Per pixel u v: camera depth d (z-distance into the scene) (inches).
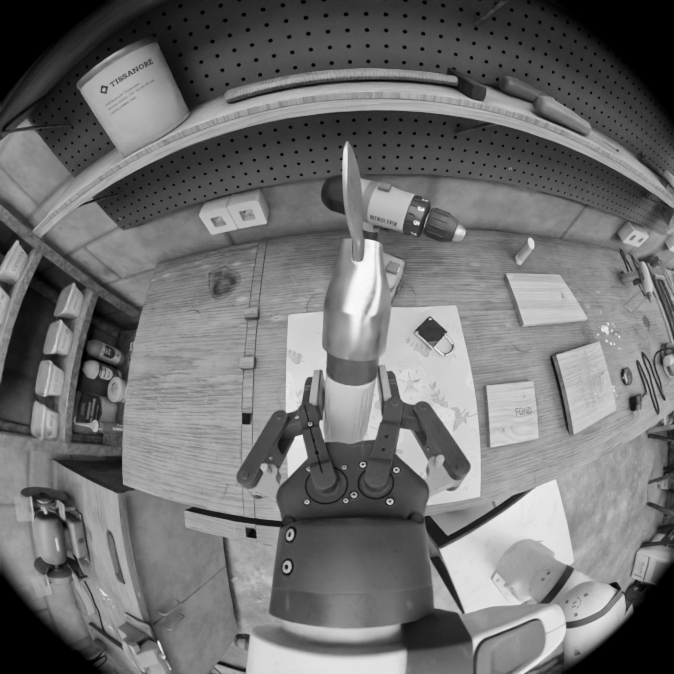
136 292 30.79
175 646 12.96
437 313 19.32
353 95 6.24
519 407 15.42
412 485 4.44
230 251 23.89
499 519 17.48
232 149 13.01
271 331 20.16
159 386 19.40
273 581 2.87
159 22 3.46
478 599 13.97
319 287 21.18
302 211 21.25
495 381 16.92
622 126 5.42
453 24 4.87
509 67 6.28
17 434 14.32
